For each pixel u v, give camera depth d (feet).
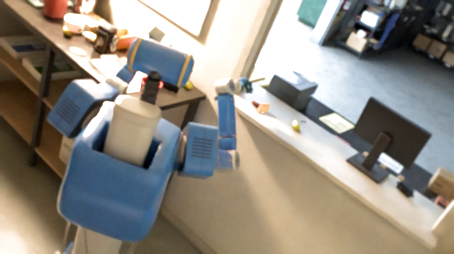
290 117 7.358
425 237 5.724
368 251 6.531
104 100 4.949
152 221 4.538
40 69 8.605
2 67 10.070
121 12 8.611
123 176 4.217
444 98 24.577
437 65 31.428
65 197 4.382
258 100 7.480
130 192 4.297
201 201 8.398
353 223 6.583
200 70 7.723
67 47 7.403
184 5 7.570
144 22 8.292
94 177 4.254
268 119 7.008
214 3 7.240
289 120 7.247
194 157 4.817
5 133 9.525
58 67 8.911
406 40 35.147
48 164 9.200
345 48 26.059
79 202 4.355
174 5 7.705
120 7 8.598
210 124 7.851
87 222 4.463
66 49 7.331
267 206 7.481
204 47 7.561
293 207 7.168
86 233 4.833
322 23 24.095
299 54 21.830
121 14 8.623
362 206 6.437
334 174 6.276
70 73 8.986
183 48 7.849
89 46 7.723
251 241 7.863
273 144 7.140
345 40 26.033
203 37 7.527
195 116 8.024
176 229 8.937
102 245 4.886
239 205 7.850
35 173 8.850
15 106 9.580
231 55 7.259
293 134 6.875
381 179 6.550
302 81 8.174
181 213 8.808
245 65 7.127
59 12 8.151
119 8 8.621
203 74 7.702
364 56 26.064
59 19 8.238
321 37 24.343
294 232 7.262
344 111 17.555
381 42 25.768
